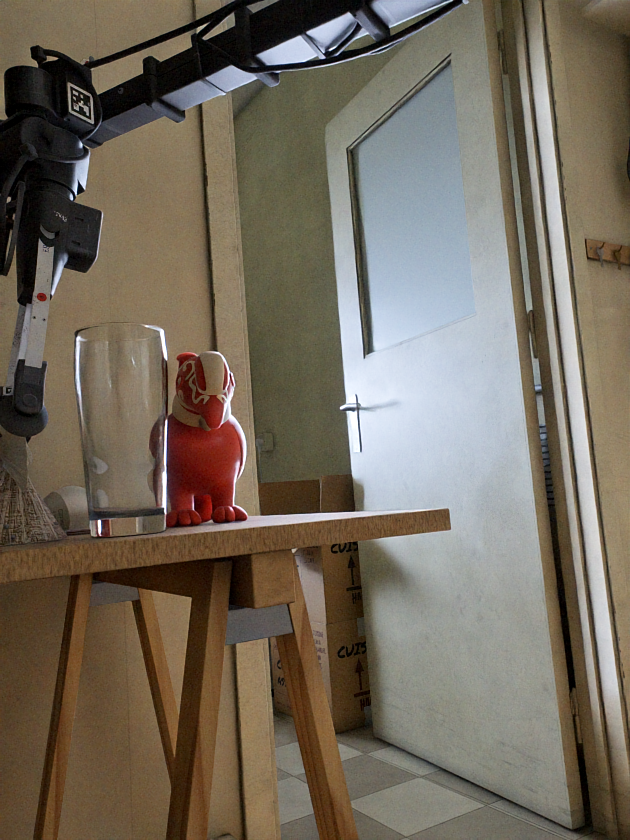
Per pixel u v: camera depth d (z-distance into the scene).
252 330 3.746
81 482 1.073
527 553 1.765
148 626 0.989
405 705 2.228
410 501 2.187
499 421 1.843
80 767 1.021
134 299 1.153
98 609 1.061
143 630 0.998
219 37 0.672
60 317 1.089
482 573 1.909
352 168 2.476
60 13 1.153
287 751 2.326
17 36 1.113
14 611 1.004
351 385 2.479
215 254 1.226
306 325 3.314
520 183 1.837
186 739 0.609
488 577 1.889
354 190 2.468
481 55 1.886
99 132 0.768
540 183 1.780
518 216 2.281
